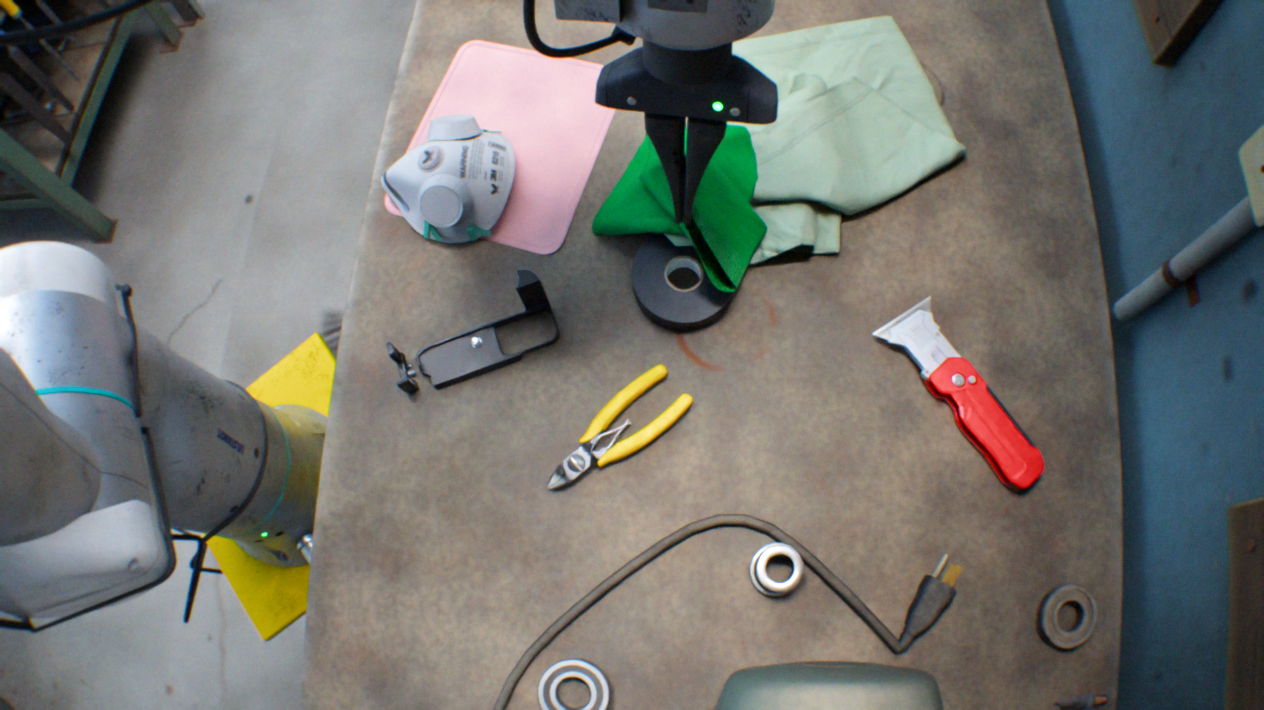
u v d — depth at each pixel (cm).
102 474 35.3
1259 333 44.3
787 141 67.1
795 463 61.1
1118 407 65.6
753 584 58.6
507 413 63.3
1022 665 55.1
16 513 27.7
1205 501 49.7
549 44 73.8
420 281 67.0
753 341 64.2
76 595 34.9
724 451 61.7
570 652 57.6
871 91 70.0
